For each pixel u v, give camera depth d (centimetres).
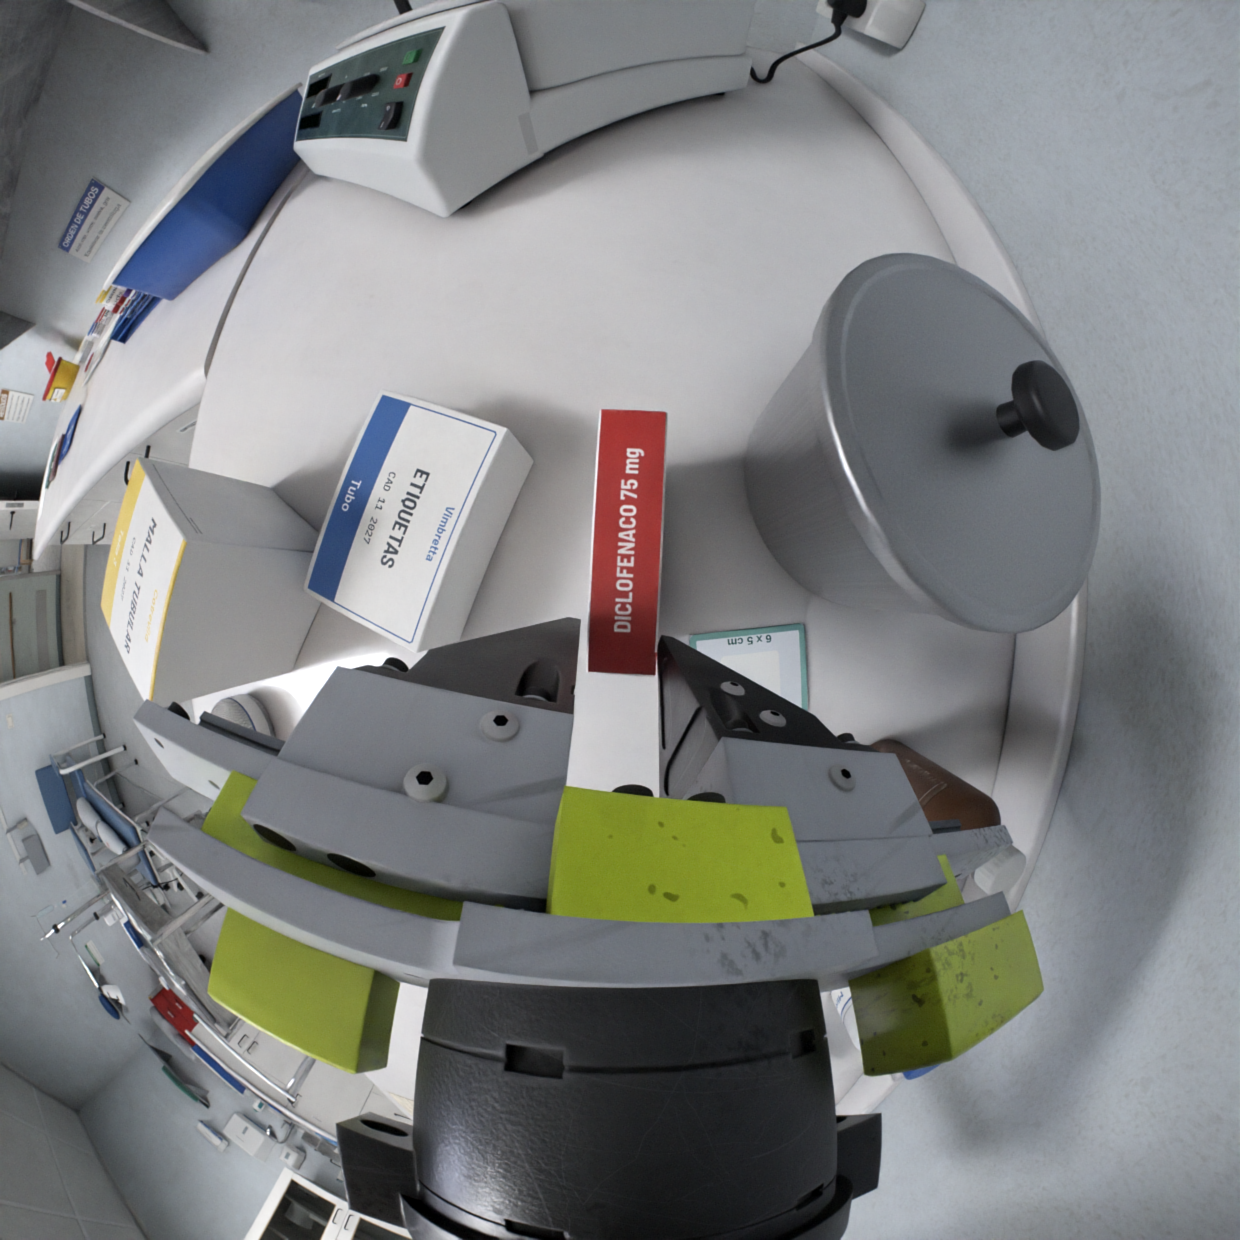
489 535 18.6
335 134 8.9
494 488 16.7
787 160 17.1
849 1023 13.1
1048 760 16.4
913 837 5.9
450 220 18.1
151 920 41.4
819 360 9.5
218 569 12.1
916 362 9.2
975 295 8.9
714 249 18.3
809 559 16.1
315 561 15.8
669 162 17.5
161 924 43.3
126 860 62.2
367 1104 86.0
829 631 20.3
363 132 9.1
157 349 18.3
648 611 12.8
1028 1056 7.4
